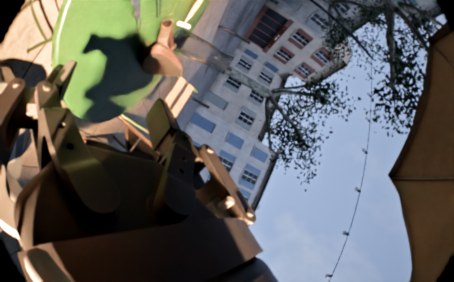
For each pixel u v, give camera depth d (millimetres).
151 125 123
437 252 218
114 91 355
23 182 541
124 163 59
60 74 56
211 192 103
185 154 84
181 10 404
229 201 90
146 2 245
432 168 557
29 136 562
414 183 658
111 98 358
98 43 205
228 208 94
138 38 316
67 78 59
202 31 3128
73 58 168
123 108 456
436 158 537
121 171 56
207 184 106
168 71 447
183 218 53
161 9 313
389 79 3703
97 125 1491
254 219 92
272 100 7908
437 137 547
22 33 176
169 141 106
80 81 215
